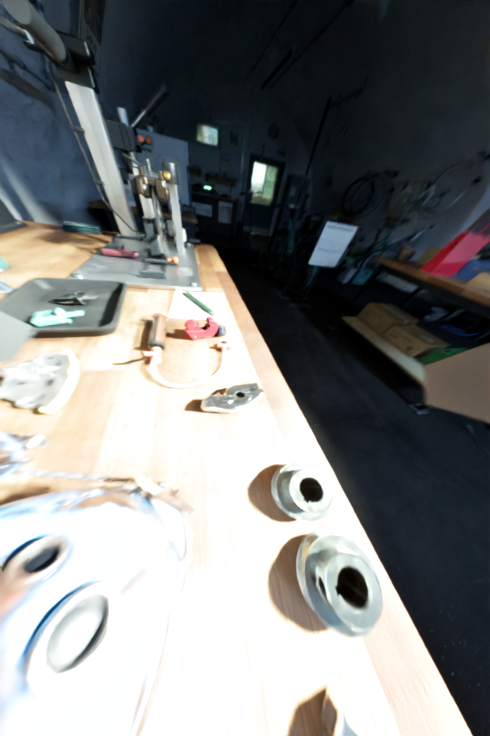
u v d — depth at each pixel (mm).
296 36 2697
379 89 2794
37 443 145
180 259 555
